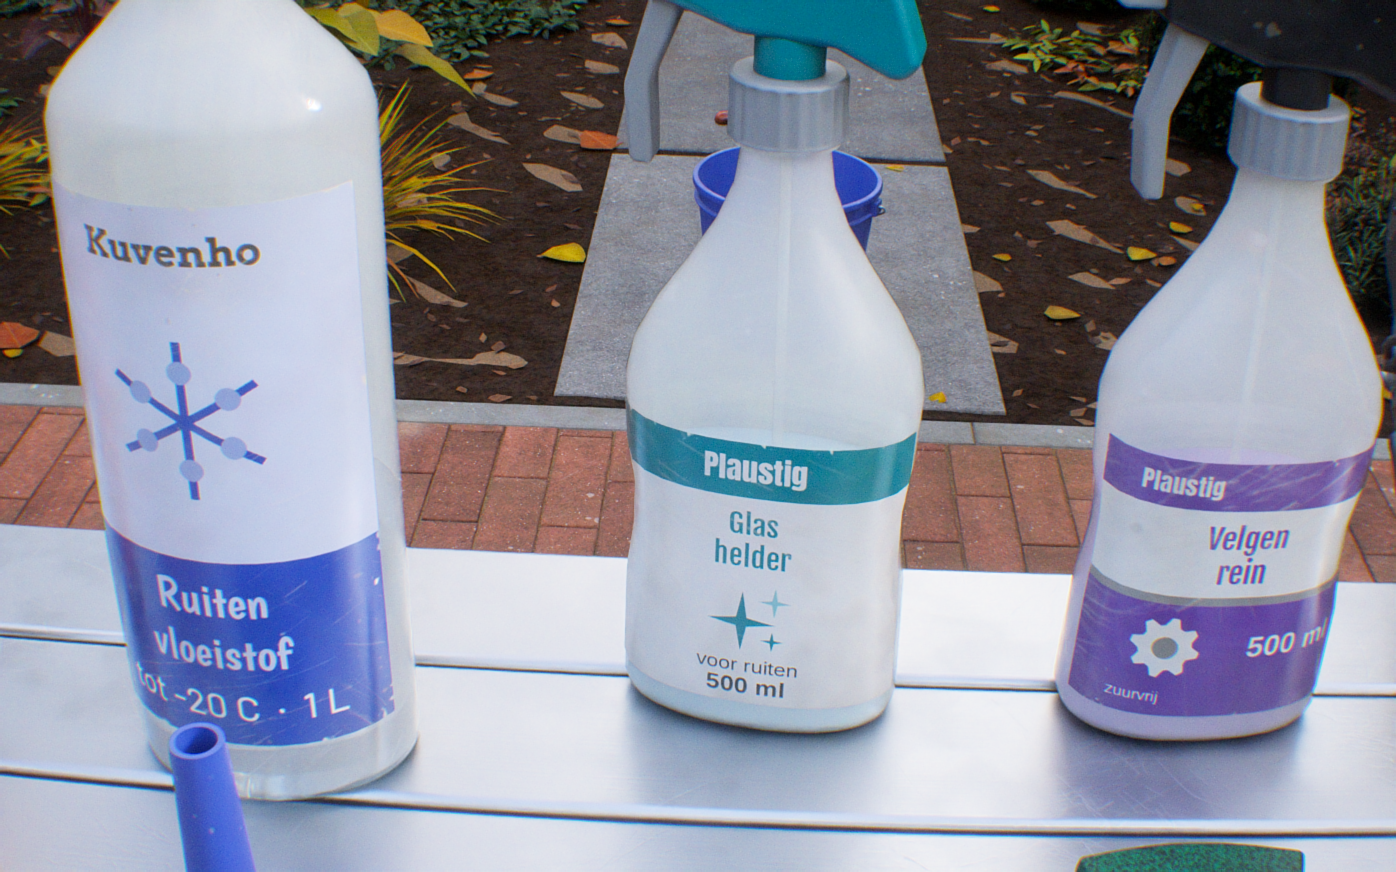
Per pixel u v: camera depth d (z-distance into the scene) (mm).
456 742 571
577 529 2010
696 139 3141
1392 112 3467
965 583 660
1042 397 2322
